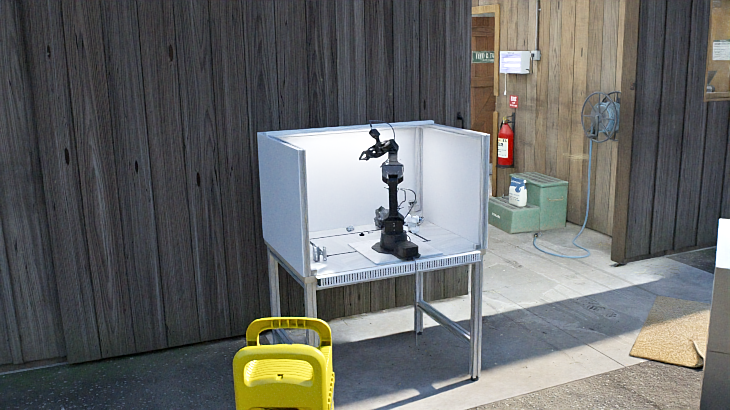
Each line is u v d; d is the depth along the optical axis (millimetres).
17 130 3301
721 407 2391
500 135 6959
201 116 3562
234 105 3617
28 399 3239
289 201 2924
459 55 4075
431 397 3208
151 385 3376
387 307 4240
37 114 3250
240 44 3563
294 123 3765
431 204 3675
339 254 3160
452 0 3984
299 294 3989
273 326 2207
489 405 3120
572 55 6022
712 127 5143
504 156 6975
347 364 3571
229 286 3812
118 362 3636
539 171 6674
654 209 5046
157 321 3692
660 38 4762
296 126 3773
